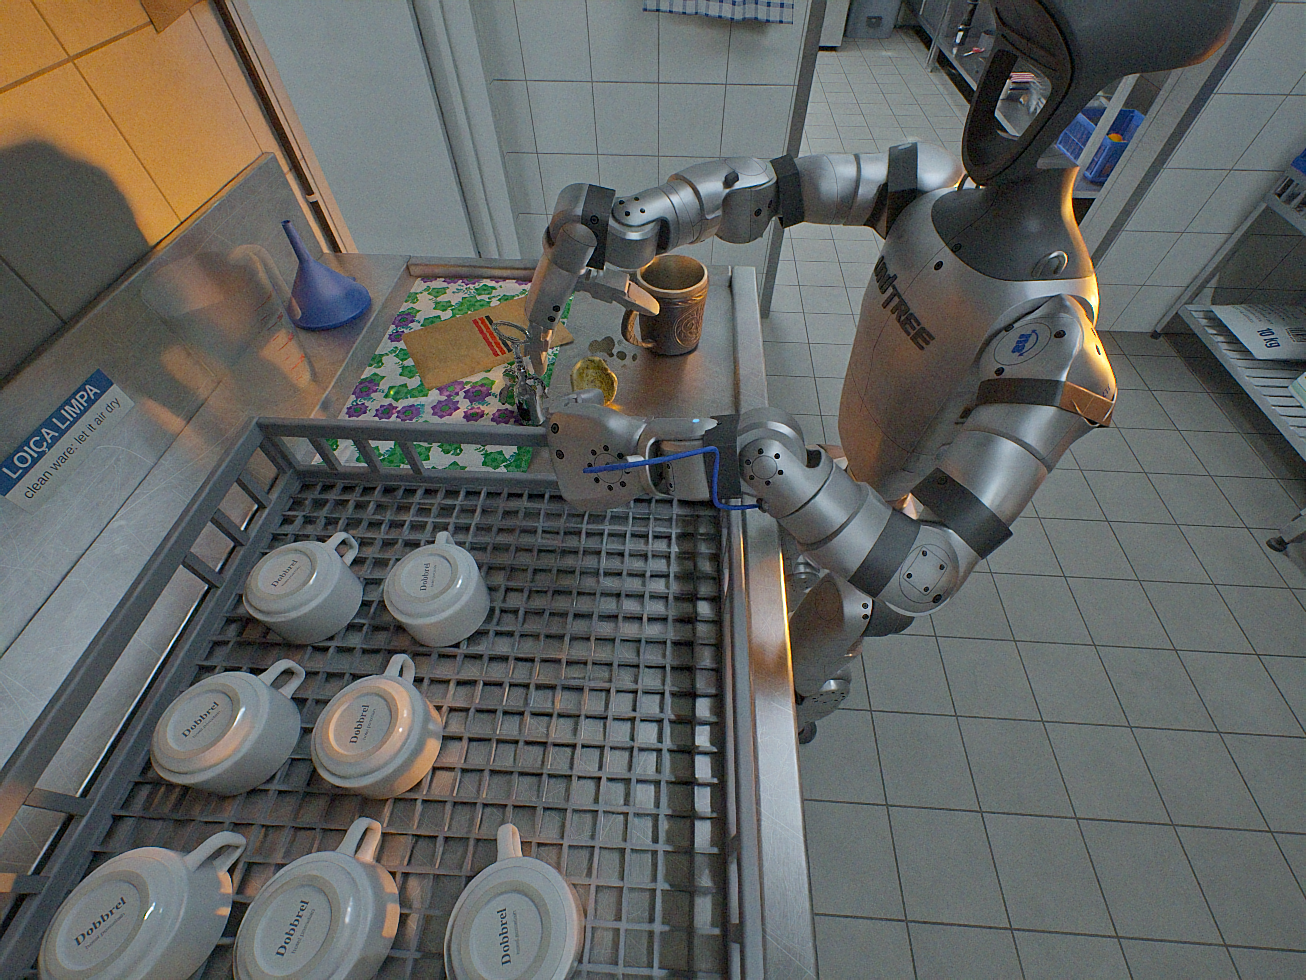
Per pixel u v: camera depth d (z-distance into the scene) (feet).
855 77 13.300
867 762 4.145
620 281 1.961
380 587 1.806
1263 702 4.405
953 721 4.322
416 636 1.634
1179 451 6.020
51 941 1.102
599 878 1.360
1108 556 5.222
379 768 1.319
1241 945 3.498
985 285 1.472
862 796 4.008
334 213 3.158
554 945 1.102
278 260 2.672
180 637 1.688
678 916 1.315
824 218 1.938
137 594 1.474
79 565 1.823
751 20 5.042
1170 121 5.537
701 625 1.761
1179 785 4.048
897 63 13.922
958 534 1.320
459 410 2.346
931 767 4.124
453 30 5.023
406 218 6.217
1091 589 5.013
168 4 2.002
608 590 1.805
